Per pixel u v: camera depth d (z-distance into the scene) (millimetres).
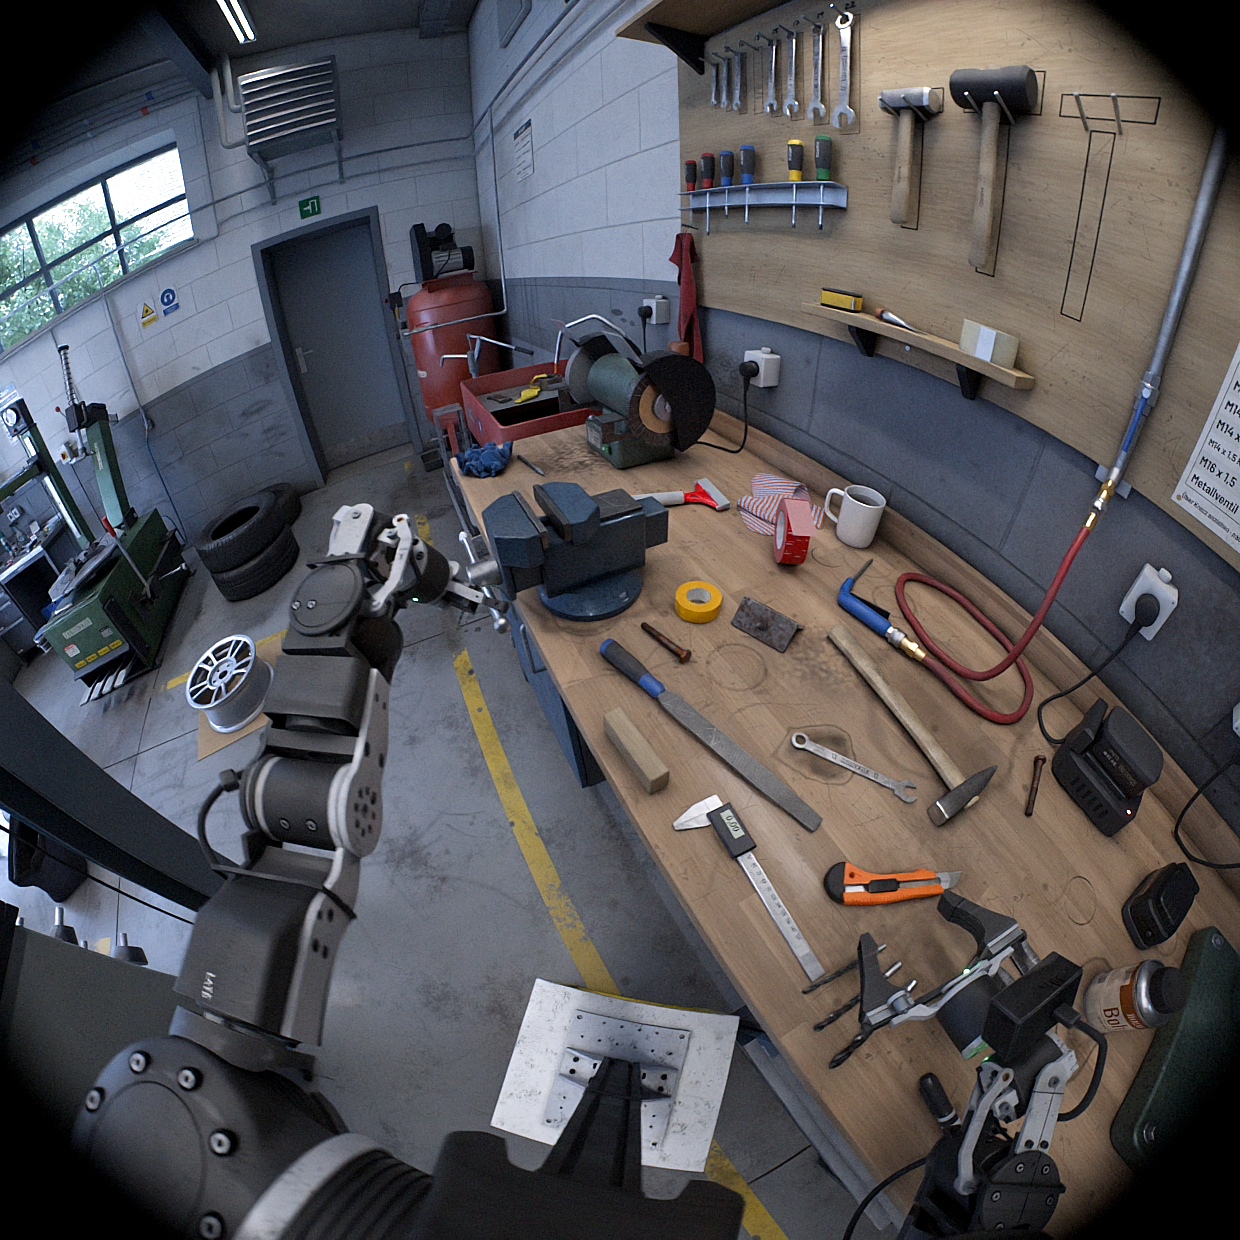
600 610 670
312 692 244
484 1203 65
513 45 1047
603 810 1354
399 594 391
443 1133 593
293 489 2785
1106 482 361
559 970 989
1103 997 183
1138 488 335
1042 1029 125
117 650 1520
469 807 1357
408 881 1158
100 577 1469
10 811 305
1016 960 270
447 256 2136
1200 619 284
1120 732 336
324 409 3067
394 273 2441
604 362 983
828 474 891
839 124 429
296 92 994
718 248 884
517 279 2229
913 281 532
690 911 390
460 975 959
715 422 1175
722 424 1152
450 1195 64
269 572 2202
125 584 1611
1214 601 260
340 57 1084
